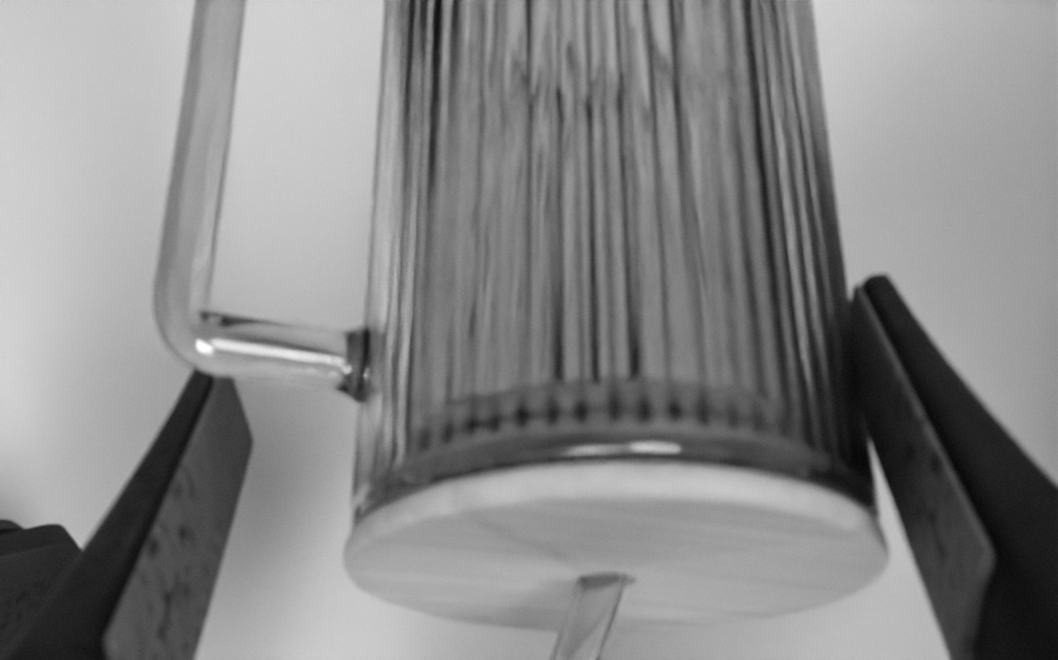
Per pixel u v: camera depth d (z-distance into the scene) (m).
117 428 0.362
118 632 0.088
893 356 0.100
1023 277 0.344
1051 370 0.349
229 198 0.348
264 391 0.359
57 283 0.354
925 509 0.092
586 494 0.084
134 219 0.350
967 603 0.084
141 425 0.362
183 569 0.101
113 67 0.342
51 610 0.089
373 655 0.374
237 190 0.347
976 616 0.084
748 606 0.125
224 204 0.348
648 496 0.084
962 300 0.346
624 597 0.121
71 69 0.342
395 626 0.372
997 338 0.348
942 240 0.343
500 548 0.100
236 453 0.117
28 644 0.086
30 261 0.353
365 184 0.345
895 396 0.098
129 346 0.357
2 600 0.209
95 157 0.347
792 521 0.090
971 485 0.085
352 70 0.339
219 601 0.372
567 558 0.104
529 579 0.113
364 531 0.098
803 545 0.098
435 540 0.097
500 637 0.371
